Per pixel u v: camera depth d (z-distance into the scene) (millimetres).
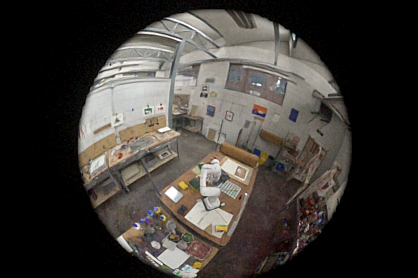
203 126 4115
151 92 1460
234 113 3157
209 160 1468
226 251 717
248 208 1561
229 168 1368
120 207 747
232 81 2800
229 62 2384
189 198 844
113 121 885
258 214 1418
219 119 3568
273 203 1651
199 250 414
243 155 1551
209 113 3662
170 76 1727
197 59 2848
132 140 1410
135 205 1008
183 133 4027
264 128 2779
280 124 2418
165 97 1860
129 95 1026
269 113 2501
